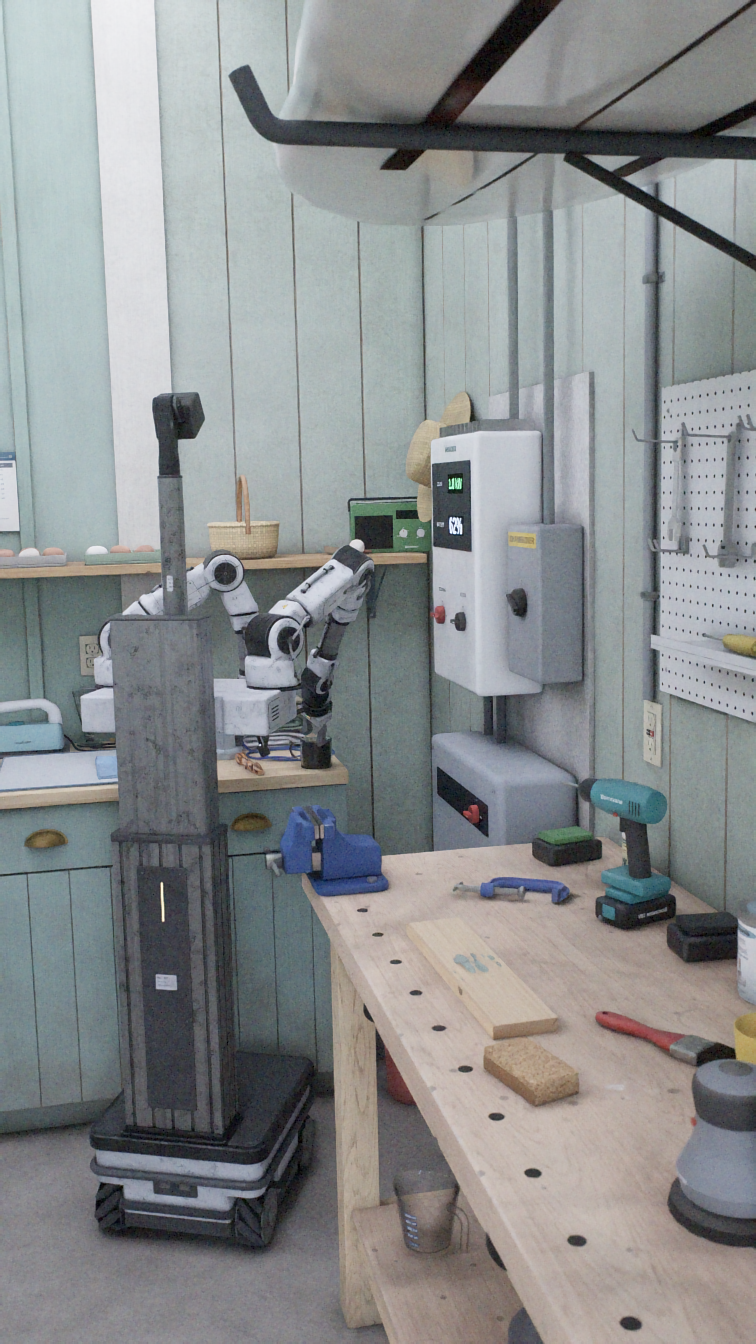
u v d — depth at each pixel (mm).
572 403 2540
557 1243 1164
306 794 3157
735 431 1871
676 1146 1329
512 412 2769
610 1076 1489
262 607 3662
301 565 3388
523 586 2595
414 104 1382
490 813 2634
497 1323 2041
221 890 2610
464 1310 2075
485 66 1240
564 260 2574
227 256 3525
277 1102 2791
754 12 1106
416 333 3658
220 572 2780
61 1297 2523
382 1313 2174
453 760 2894
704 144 1515
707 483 1977
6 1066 3081
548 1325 1090
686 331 2069
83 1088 3129
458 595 2855
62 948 3074
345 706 3753
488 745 2924
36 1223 2782
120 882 2596
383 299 3625
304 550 3668
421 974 1815
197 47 3432
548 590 2510
